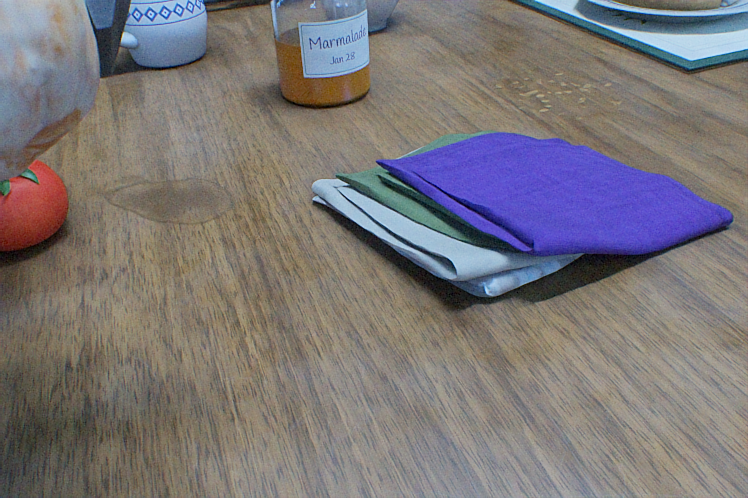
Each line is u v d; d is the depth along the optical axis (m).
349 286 0.341
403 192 0.395
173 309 0.333
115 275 0.359
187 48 0.631
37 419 0.277
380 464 0.250
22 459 0.260
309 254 0.366
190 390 0.286
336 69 0.518
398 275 0.346
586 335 0.302
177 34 0.617
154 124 0.527
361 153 0.466
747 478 0.237
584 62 0.592
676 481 0.237
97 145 0.499
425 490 0.239
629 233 0.341
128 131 0.518
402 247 0.342
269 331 0.315
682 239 0.352
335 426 0.266
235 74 0.613
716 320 0.305
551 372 0.284
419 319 0.317
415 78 0.581
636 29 0.645
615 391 0.273
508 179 0.389
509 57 0.613
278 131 0.504
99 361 0.304
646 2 0.655
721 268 0.337
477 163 0.407
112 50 0.180
